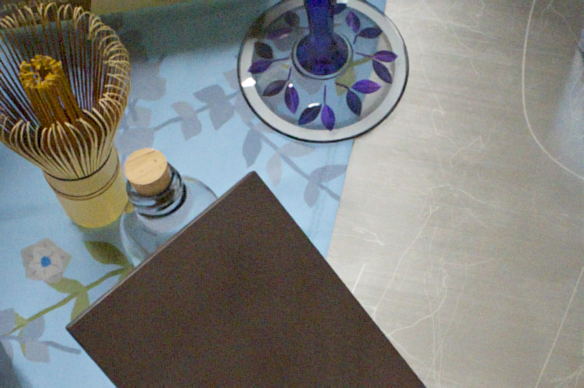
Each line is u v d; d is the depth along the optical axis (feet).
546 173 2.010
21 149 1.791
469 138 2.027
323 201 1.996
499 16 2.086
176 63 2.062
